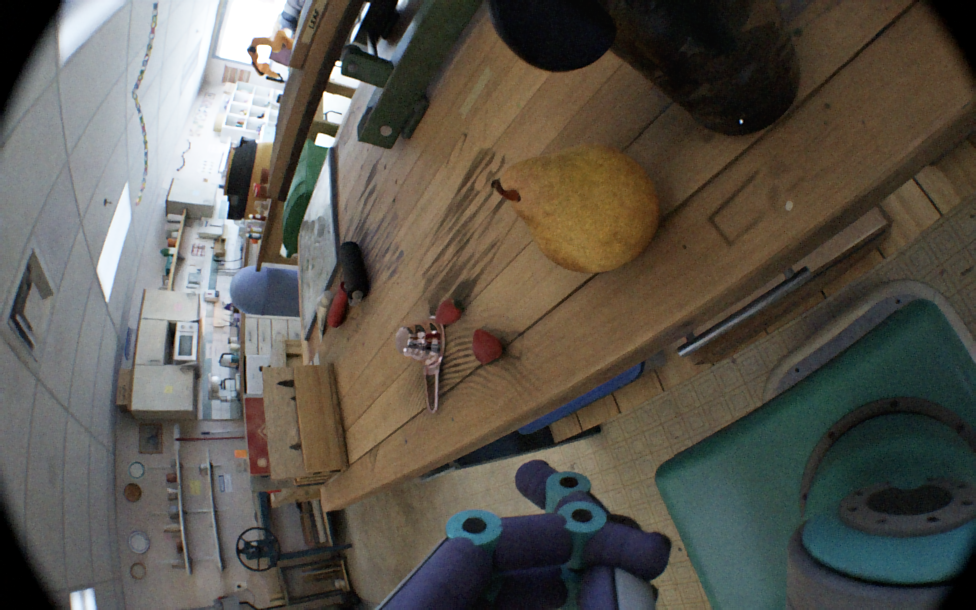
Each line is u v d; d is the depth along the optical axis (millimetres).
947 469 105
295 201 1792
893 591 66
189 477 3138
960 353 157
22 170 1025
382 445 497
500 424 314
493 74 352
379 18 604
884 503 98
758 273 176
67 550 1374
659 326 211
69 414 1768
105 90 1762
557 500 119
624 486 1184
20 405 1142
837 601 78
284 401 619
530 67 309
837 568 87
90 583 1559
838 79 130
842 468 157
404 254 471
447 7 352
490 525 92
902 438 136
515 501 1581
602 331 242
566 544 88
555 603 91
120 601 2009
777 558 239
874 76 115
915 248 592
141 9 1849
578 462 1343
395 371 471
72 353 1873
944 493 82
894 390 192
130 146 2664
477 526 91
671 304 206
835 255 432
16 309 1170
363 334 567
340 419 642
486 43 366
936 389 168
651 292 216
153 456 2996
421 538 2208
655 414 1127
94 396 2302
